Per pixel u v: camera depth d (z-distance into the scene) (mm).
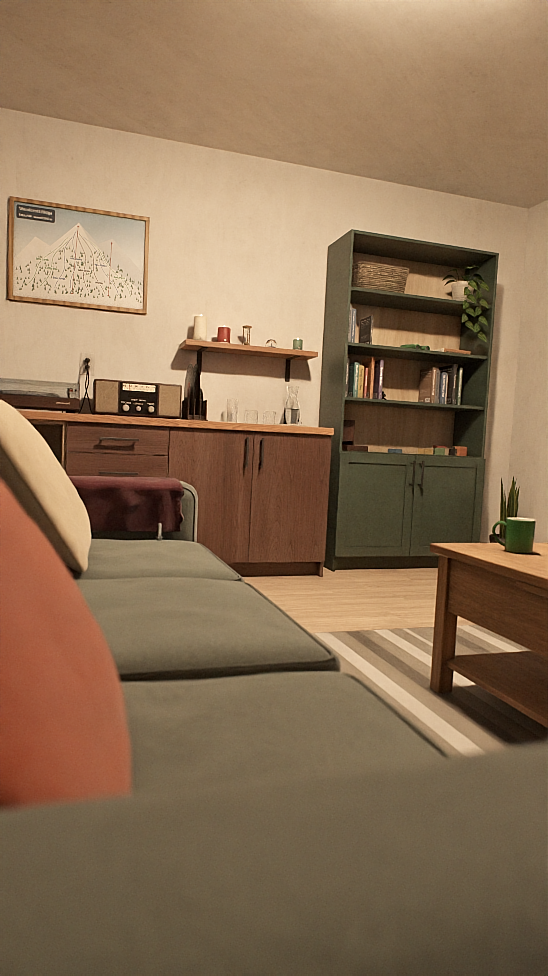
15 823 211
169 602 1126
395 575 3654
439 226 4090
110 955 159
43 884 182
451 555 1795
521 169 3700
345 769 262
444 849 207
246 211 3704
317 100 3066
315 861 198
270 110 3178
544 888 192
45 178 3366
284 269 3804
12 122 3296
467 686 1948
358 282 3650
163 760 603
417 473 3772
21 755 334
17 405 2995
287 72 2847
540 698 1607
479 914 180
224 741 642
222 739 647
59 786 347
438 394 3934
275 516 3376
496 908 183
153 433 3144
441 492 3842
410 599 3079
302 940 167
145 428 3130
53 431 3456
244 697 750
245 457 3297
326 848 205
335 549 3653
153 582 1240
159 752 616
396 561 3860
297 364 3880
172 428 3170
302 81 2912
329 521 3740
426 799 236
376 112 3150
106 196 3465
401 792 240
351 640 2360
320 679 822
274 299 3801
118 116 3307
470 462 3876
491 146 3441
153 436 3145
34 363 3429
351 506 3668
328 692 779
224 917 173
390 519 3753
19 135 3311
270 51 2701
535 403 4174
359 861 199
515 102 3003
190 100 3119
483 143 3412
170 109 3213
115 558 1491
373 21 2482
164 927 168
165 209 3565
